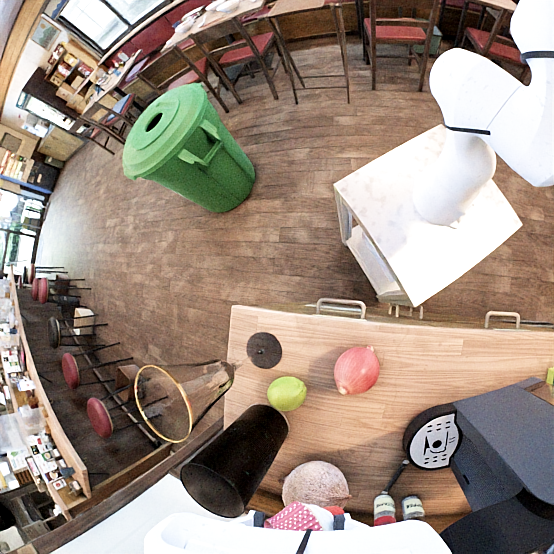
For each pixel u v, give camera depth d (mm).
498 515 58
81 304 2137
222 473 187
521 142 137
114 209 2028
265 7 1186
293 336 375
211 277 1452
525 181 805
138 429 1394
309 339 366
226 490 228
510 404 185
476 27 665
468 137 219
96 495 682
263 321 396
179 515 93
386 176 521
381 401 313
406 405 297
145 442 1305
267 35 1055
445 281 450
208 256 1479
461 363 275
